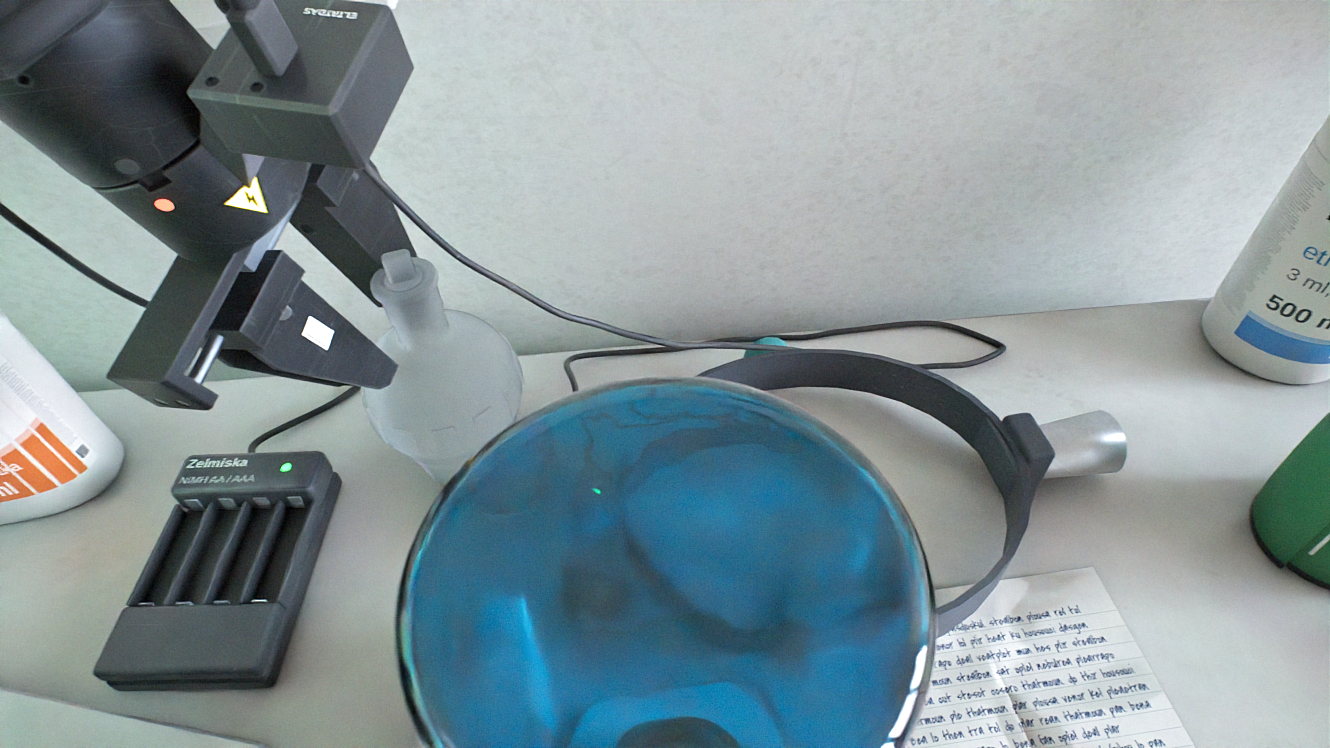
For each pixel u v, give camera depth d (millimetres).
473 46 368
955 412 407
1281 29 393
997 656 336
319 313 301
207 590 351
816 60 386
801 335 469
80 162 225
